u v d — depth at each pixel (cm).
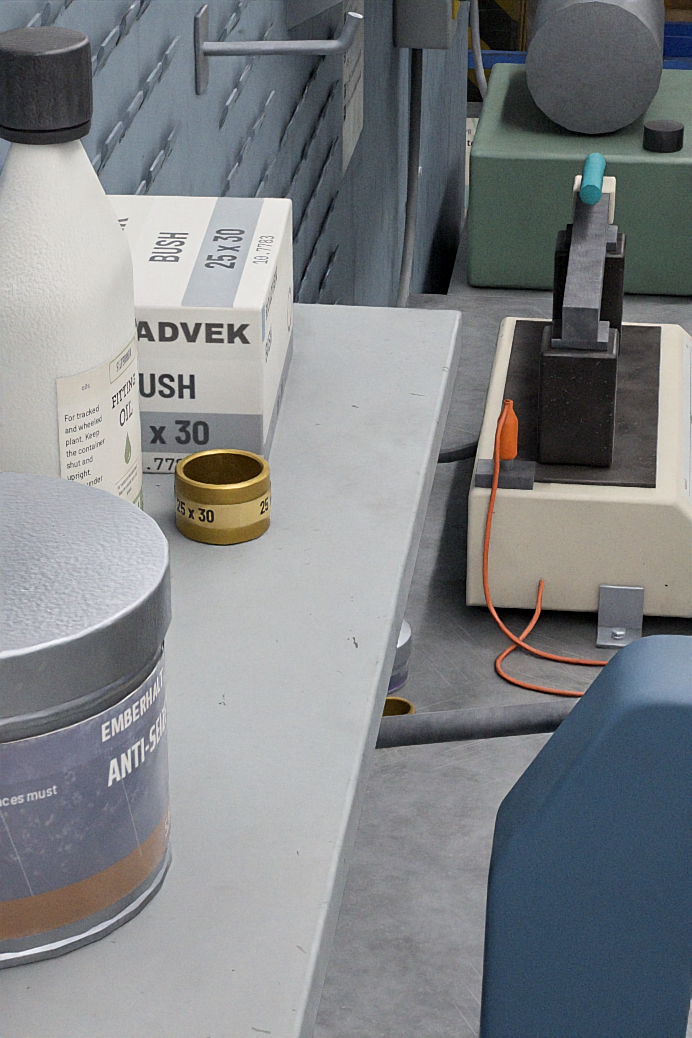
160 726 64.0
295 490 86.6
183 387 86.2
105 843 62.5
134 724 62.3
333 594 79.9
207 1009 61.0
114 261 75.1
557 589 209.0
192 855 66.9
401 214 268.3
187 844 67.3
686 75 316.1
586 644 207.7
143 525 64.6
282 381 93.0
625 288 293.9
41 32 73.4
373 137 237.6
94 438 75.5
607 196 228.0
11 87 72.2
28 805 60.7
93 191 74.7
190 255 89.3
